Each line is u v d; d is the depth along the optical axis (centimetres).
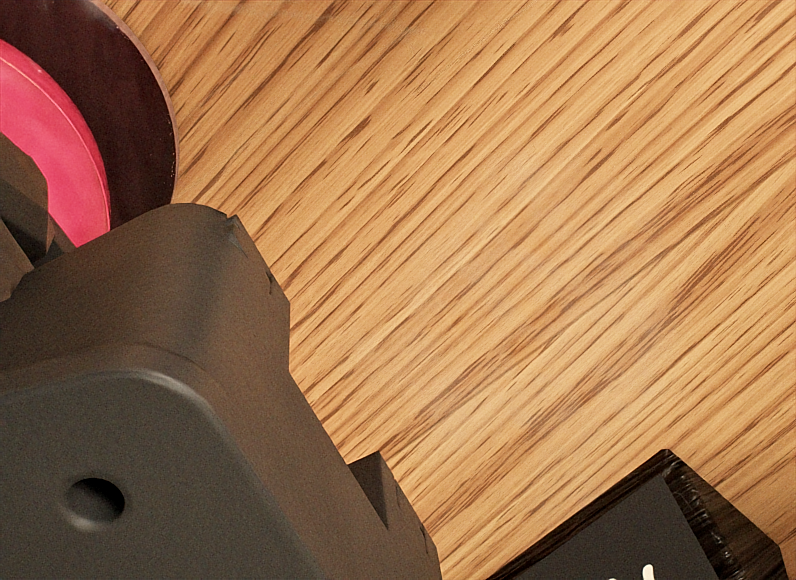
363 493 6.8
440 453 24.9
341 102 20.6
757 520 26.1
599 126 21.0
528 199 21.7
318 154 21.2
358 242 22.1
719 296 22.9
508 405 24.3
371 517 6.7
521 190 21.6
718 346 23.6
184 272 5.9
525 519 26.0
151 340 5.1
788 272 22.7
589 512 25.6
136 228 6.7
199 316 5.5
